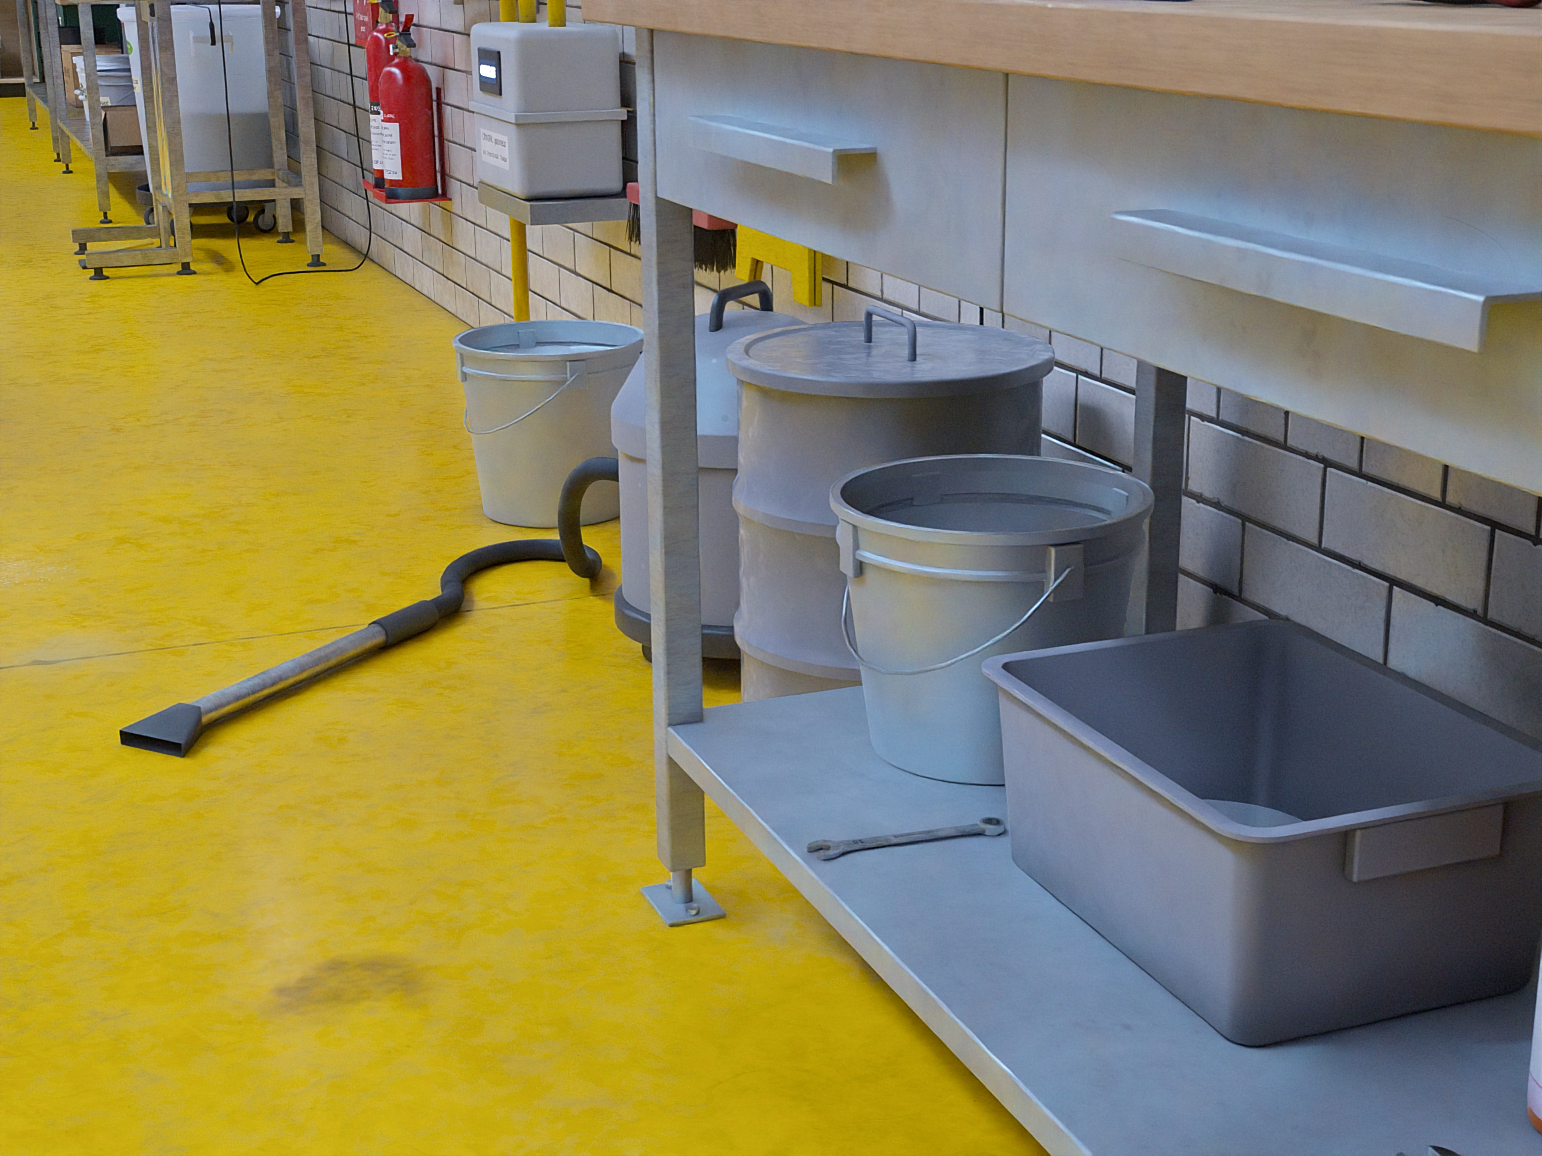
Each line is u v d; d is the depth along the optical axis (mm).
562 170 3920
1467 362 946
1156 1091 1442
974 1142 1757
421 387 4670
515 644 2988
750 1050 1903
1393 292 933
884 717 1986
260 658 2941
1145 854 1563
